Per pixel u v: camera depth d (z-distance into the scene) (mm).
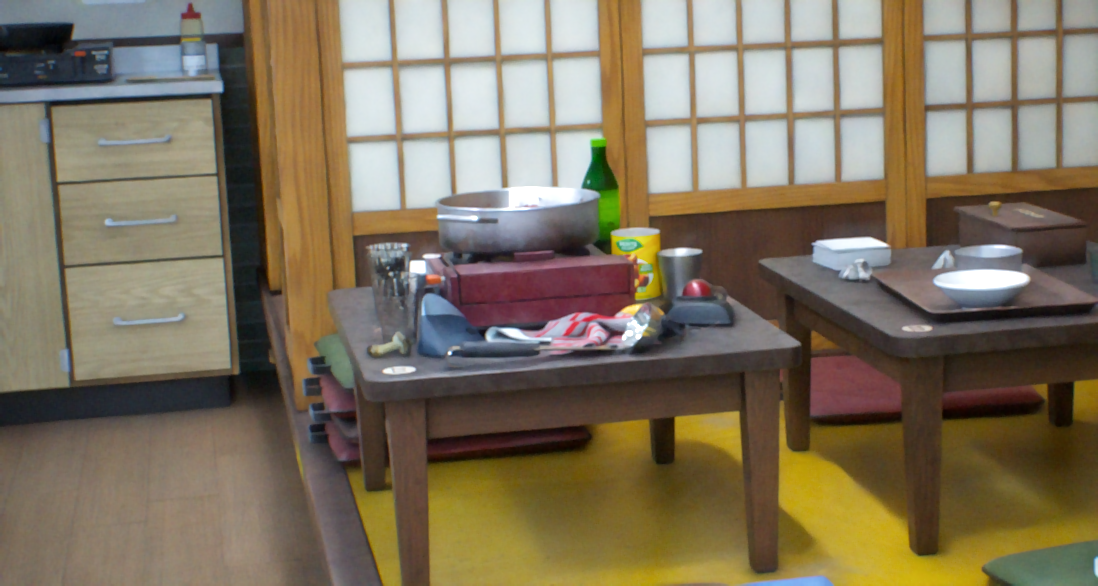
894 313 3084
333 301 3333
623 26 4093
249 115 5748
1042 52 4328
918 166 4290
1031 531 3114
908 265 3501
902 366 2978
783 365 2868
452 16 4021
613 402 2866
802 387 3599
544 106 4094
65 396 5363
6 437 5206
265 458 4915
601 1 4074
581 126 4110
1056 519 3171
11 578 4050
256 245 5851
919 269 3350
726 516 3242
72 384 5333
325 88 3973
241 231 5835
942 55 4276
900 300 3186
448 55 4022
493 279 2994
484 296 2995
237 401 5525
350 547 3142
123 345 5328
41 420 5359
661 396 2881
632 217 4162
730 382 2902
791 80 4197
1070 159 4383
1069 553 2865
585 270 3024
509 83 4070
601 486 3438
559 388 2844
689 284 3068
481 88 4058
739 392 2908
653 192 4176
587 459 3615
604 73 4099
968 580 2895
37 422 5358
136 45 5676
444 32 4013
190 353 5372
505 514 3292
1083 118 4375
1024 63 4322
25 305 5253
